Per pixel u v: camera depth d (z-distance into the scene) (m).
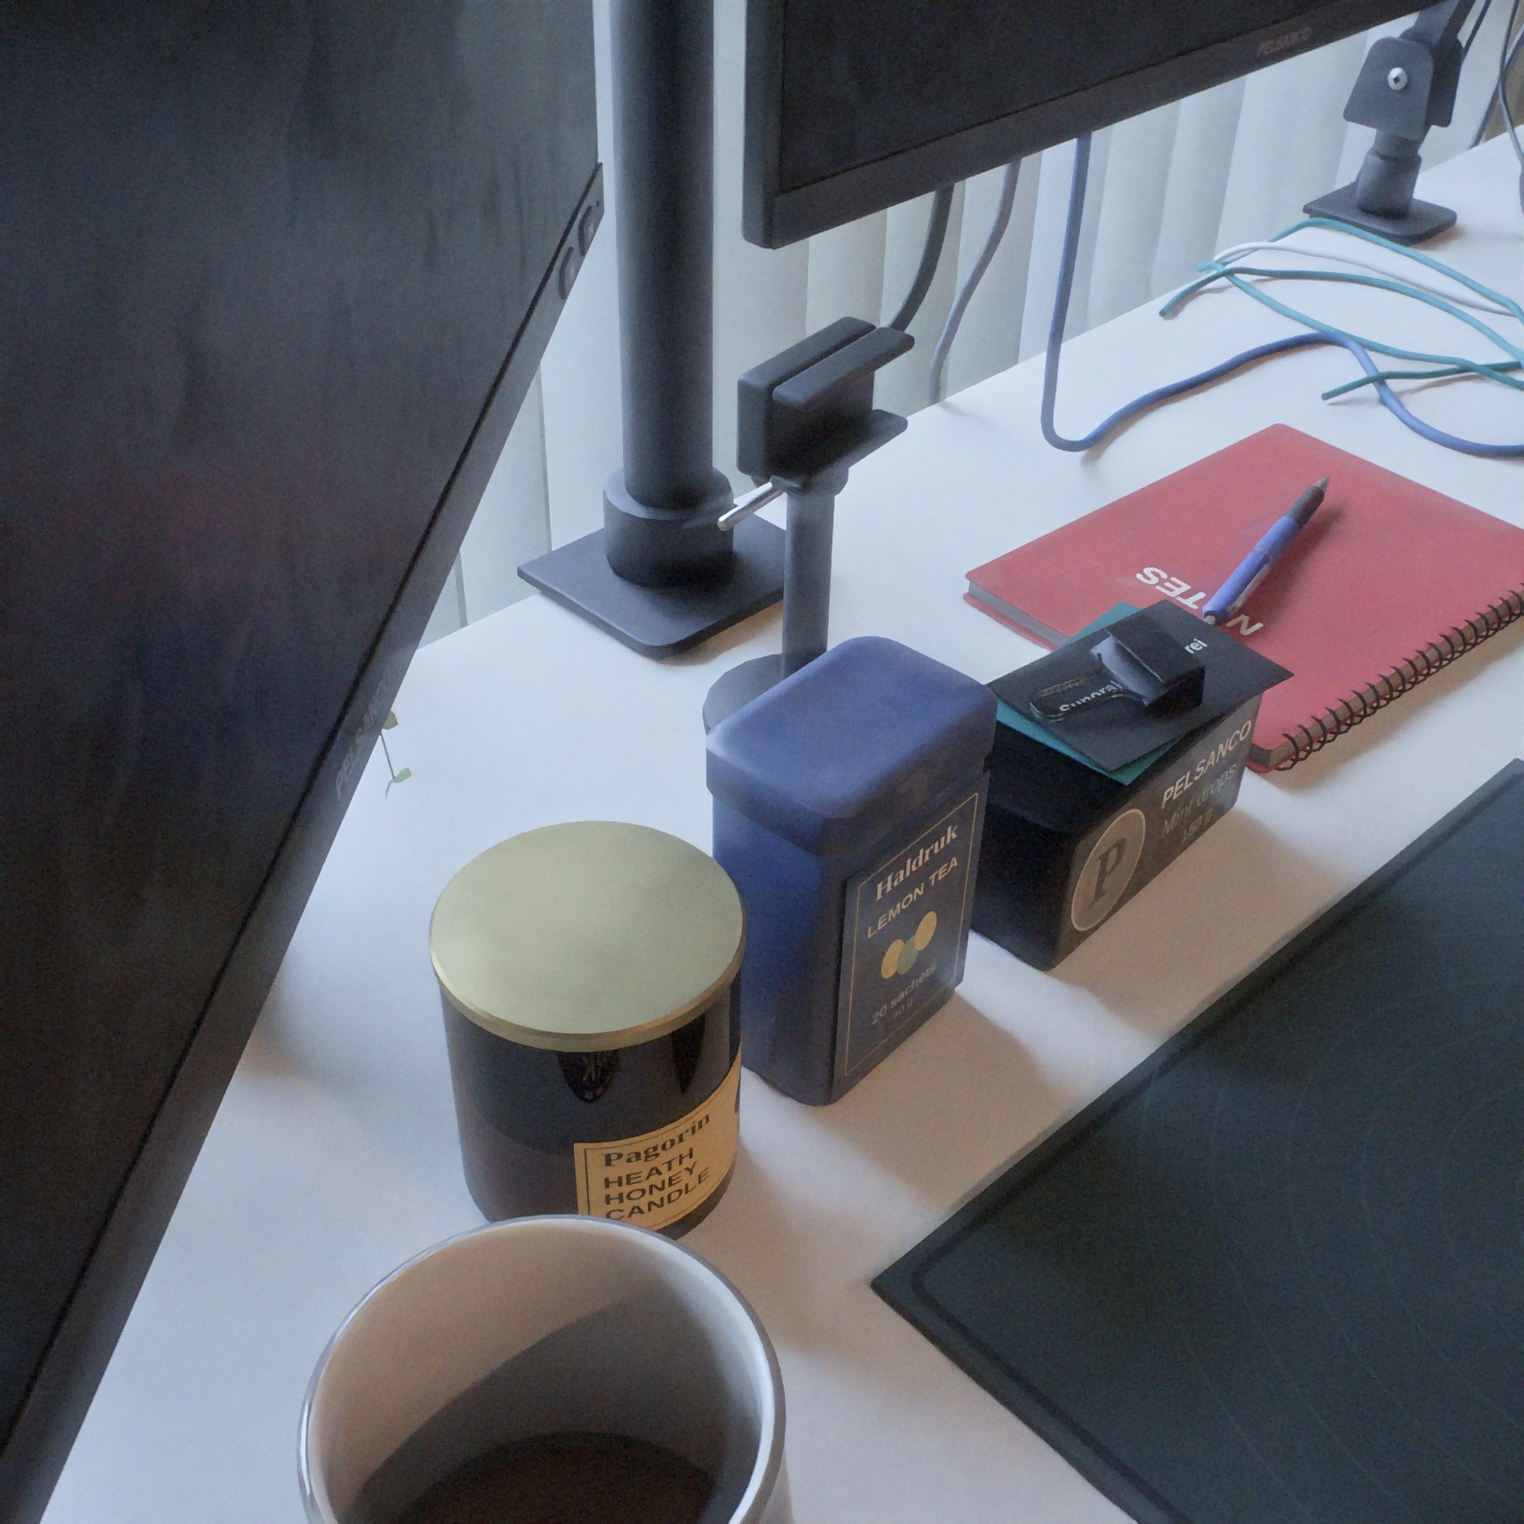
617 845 0.449
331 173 0.276
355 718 0.308
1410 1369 0.432
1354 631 0.673
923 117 0.530
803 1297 0.449
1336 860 0.586
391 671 0.329
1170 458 0.804
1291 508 0.727
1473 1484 0.408
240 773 0.255
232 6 0.232
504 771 0.615
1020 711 0.548
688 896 0.435
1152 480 0.787
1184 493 0.755
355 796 0.603
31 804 0.191
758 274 1.457
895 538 0.744
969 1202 0.470
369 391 0.305
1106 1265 0.454
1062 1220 0.465
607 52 1.236
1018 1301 0.445
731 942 0.422
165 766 0.227
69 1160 0.207
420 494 0.344
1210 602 0.669
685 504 0.682
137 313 0.209
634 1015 0.403
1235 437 0.821
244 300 0.243
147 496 0.216
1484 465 0.804
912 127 0.528
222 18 0.229
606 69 1.244
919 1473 0.411
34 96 0.181
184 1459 0.411
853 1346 0.438
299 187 0.262
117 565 0.209
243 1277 0.450
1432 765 0.628
